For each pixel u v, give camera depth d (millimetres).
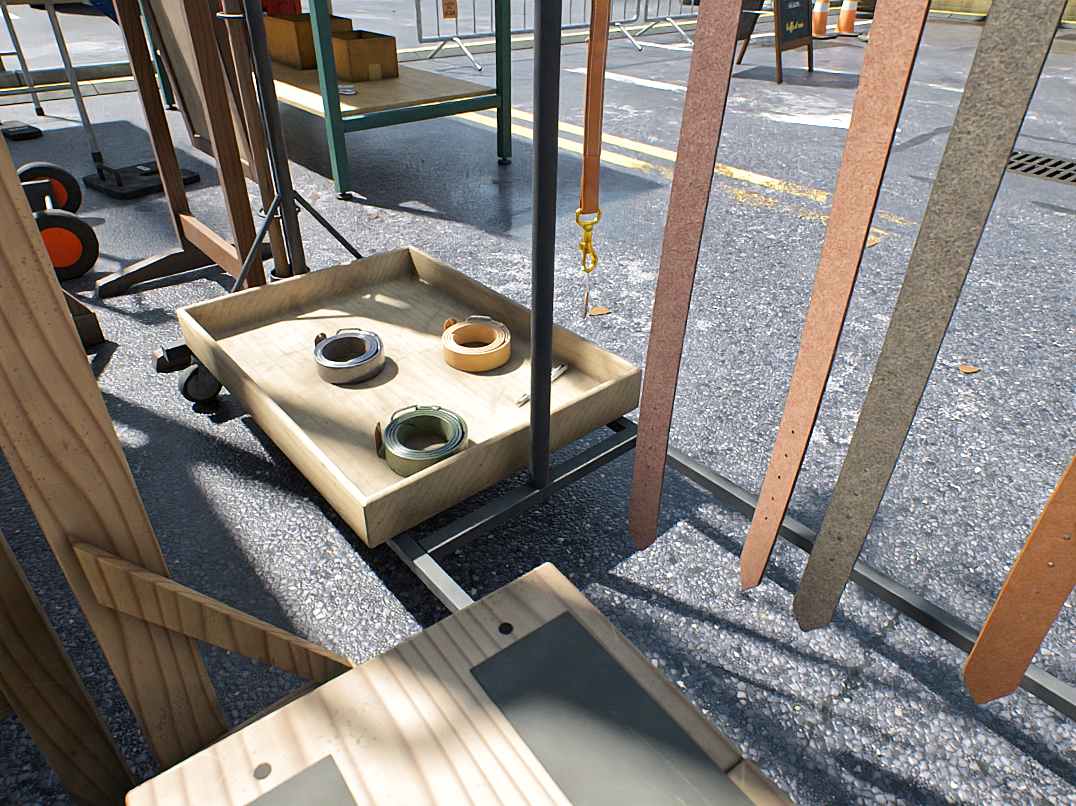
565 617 367
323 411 1044
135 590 549
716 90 535
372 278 1406
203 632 609
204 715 677
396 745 310
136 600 553
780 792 295
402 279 1438
